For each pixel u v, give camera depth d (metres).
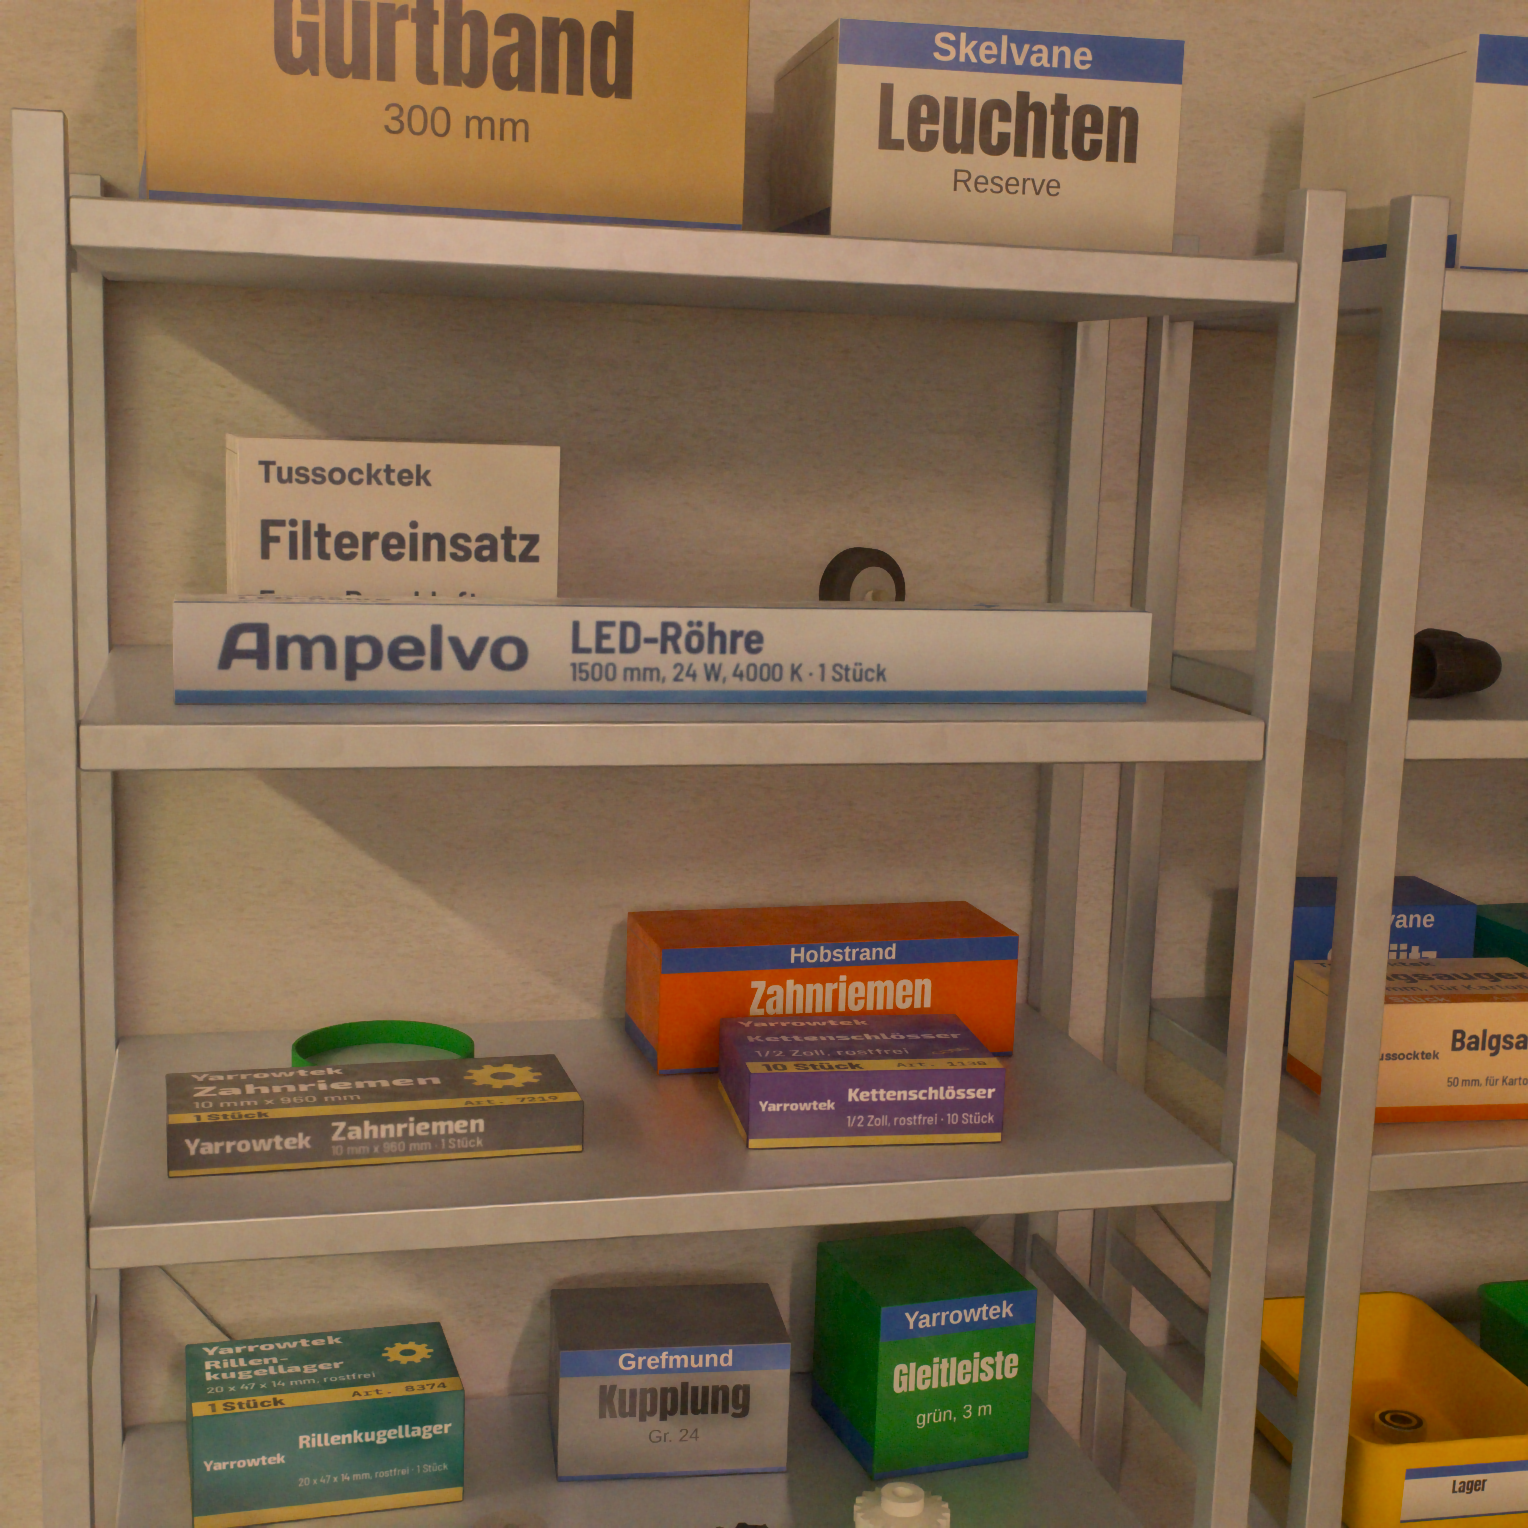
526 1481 1.852
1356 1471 1.796
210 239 1.358
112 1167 1.555
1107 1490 1.870
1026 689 1.630
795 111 1.697
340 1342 1.880
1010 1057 1.892
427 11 1.423
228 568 1.719
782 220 1.751
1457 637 1.796
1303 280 1.535
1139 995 2.065
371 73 1.419
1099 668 1.642
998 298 1.575
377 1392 1.789
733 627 1.568
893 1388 1.863
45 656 1.375
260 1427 1.753
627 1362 1.843
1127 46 1.576
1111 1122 1.727
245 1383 1.797
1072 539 1.971
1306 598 1.577
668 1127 1.680
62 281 1.340
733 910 1.930
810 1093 1.637
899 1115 1.652
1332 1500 1.714
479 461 1.632
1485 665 1.745
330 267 1.462
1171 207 1.601
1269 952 1.619
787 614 1.576
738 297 1.689
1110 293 1.506
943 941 1.858
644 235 1.422
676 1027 1.805
